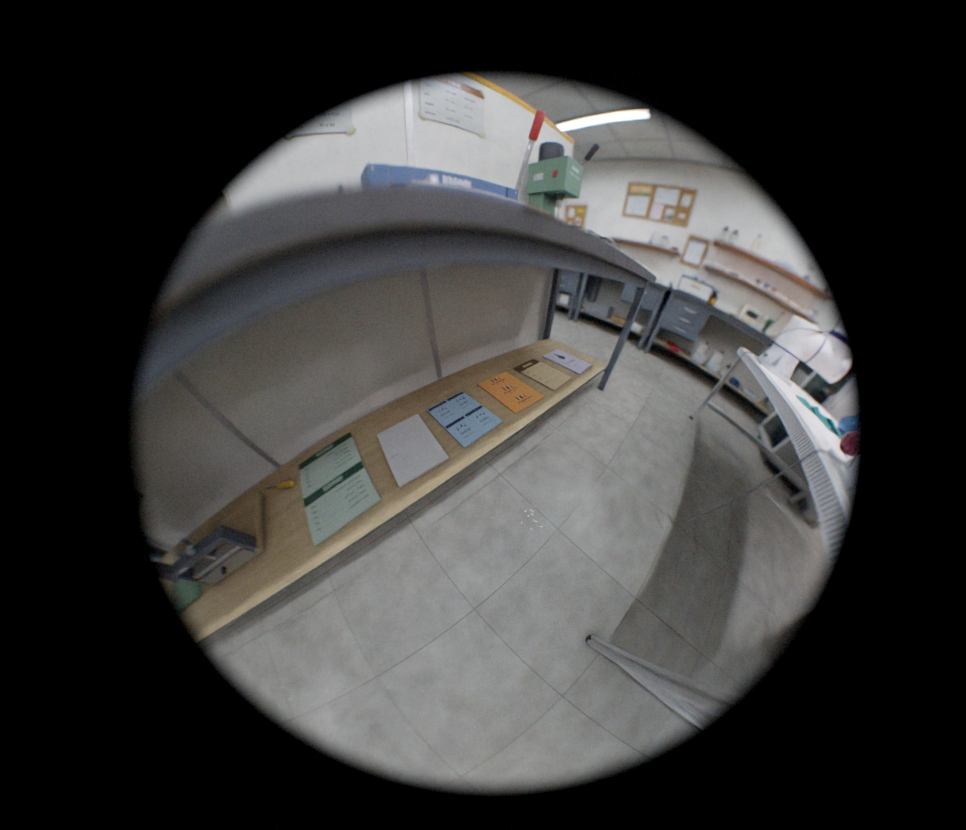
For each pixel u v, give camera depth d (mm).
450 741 192
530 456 946
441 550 645
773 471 806
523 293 1108
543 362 1193
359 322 627
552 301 1245
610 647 316
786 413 223
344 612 439
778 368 389
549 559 629
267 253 68
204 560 224
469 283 839
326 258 112
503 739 204
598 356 1780
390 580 549
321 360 602
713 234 905
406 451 693
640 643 379
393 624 446
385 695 274
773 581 342
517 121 287
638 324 1983
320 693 216
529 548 659
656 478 848
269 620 326
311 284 118
